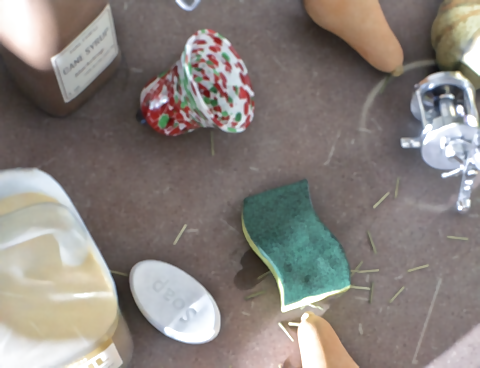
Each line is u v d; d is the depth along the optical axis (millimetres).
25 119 881
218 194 882
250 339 860
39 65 786
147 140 886
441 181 902
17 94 885
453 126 831
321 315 869
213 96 874
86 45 804
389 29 892
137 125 888
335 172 895
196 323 828
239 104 868
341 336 867
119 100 891
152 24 908
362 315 872
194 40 822
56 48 770
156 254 867
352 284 876
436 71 922
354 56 918
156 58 902
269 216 853
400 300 877
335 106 907
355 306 873
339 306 872
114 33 844
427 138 843
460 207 883
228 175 886
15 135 877
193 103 808
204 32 823
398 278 881
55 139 880
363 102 910
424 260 886
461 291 883
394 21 928
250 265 872
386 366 865
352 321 870
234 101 869
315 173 893
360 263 879
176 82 817
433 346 872
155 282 835
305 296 843
